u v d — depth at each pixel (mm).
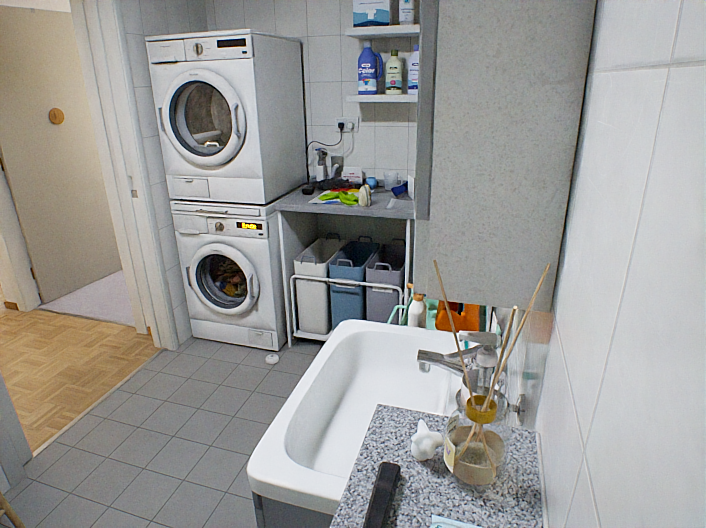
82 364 2563
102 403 2242
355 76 2558
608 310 287
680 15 205
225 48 2073
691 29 192
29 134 3009
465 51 444
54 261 3306
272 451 836
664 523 173
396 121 2584
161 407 2215
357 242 2832
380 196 2479
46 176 3163
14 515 1474
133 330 2924
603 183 330
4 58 2786
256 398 2278
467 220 506
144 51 2233
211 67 2131
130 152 2269
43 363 2571
